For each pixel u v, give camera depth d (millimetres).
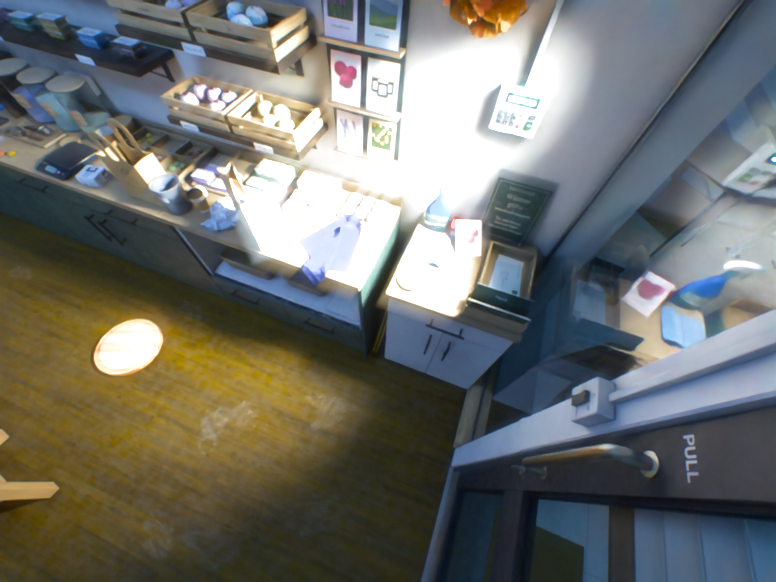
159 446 1741
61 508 1581
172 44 1007
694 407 411
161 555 1502
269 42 903
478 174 1245
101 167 1509
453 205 1413
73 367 1948
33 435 1745
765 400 340
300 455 1744
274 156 1578
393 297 1265
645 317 2294
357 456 1753
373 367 2021
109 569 1468
